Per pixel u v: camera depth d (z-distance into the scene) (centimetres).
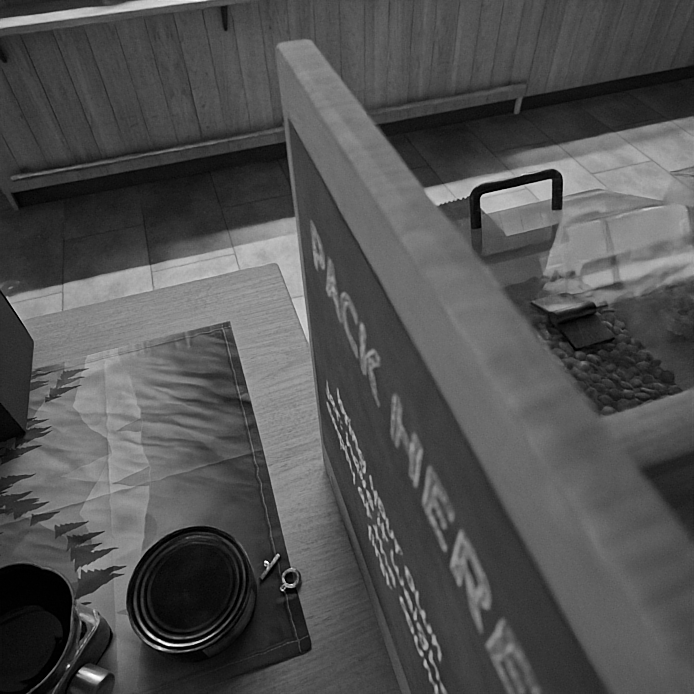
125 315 60.7
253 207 220.3
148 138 216.8
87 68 193.3
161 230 211.9
